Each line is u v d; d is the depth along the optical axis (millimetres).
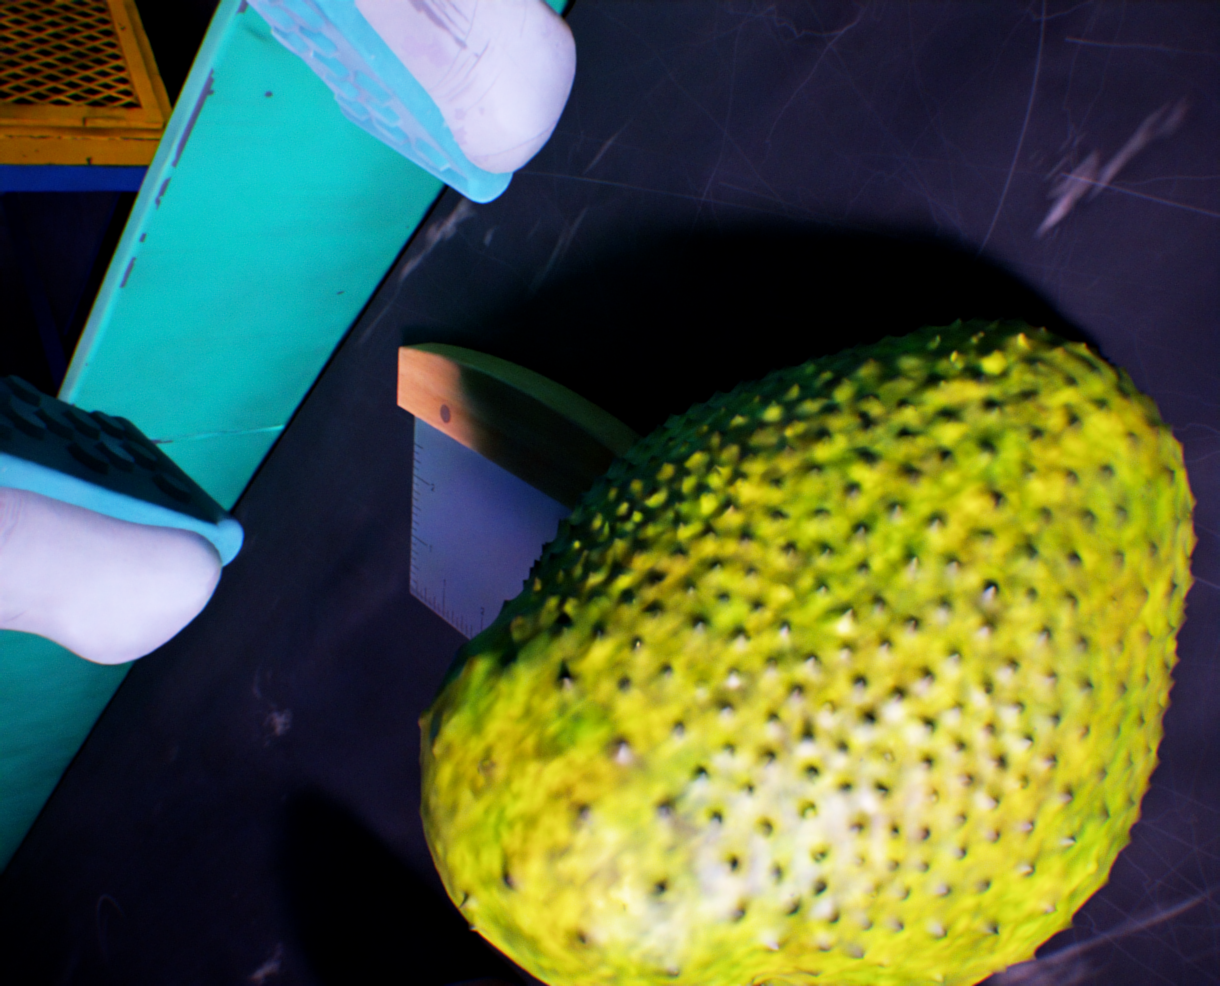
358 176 467
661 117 386
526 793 222
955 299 317
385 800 569
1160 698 245
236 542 94
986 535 224
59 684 807
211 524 91
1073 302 293
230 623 671
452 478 484
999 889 227
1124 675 229
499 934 228
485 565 478
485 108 85
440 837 235
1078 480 232
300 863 646
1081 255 289
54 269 1937
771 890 217
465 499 480
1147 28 269
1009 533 226
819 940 221
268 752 657
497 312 460
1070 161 288
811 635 221
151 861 821
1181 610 244
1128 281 282
